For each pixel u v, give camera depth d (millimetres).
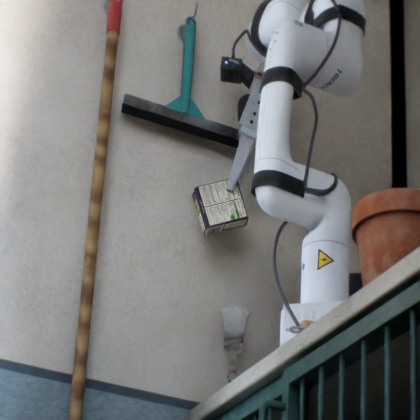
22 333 1653
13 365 1630
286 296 1878
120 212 1791
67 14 1866
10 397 1613
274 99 1574
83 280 1680
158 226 1813
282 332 1485
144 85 1888
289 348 1374
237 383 1537
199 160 1889
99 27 1886
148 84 1893
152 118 1833
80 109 1819
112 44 1832
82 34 1867
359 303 1201
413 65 2133
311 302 1530
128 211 1798
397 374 1392
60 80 1820
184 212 1843
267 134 1568
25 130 1763
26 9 1834
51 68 1820
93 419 1658
